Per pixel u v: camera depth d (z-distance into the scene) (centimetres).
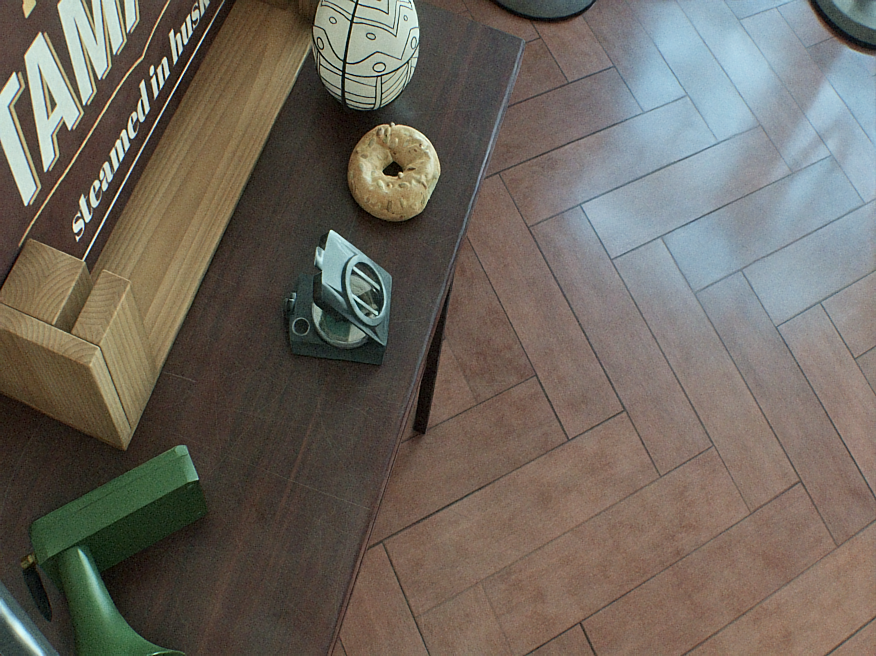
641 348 178.6
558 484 165.0
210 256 83.2
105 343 65.6
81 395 69.0
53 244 72.7
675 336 180.6
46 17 62.4
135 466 74.9
